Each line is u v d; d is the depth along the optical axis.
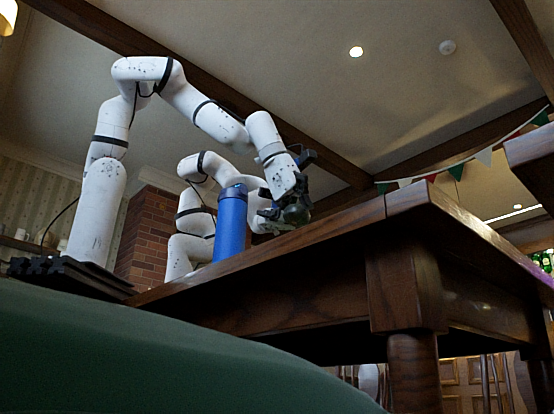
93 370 0.129
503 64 2.618
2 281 0.146
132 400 0.130
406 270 0.403
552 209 0.375
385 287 0.415
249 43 2.536
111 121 1.015
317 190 4.299
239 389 0.162
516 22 2.143
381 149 3.581
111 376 0.132
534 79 2.724
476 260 0.515
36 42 2.492
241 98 2.930
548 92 2.639
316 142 3.458
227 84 2.873
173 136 3.457
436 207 0.378
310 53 2.602
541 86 2.594
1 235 3.114
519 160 0.309
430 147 3.540
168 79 1.018
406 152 3.618
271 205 1.181
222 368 0.165
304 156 1.028
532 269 0.582
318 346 1.150
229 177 1.351
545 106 2.825
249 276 0.601
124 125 1.040
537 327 0.725
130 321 0.166
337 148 3.577
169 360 0.152
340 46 2.545
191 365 0.156
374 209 0.417
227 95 2.831
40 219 3.581
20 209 3.476
